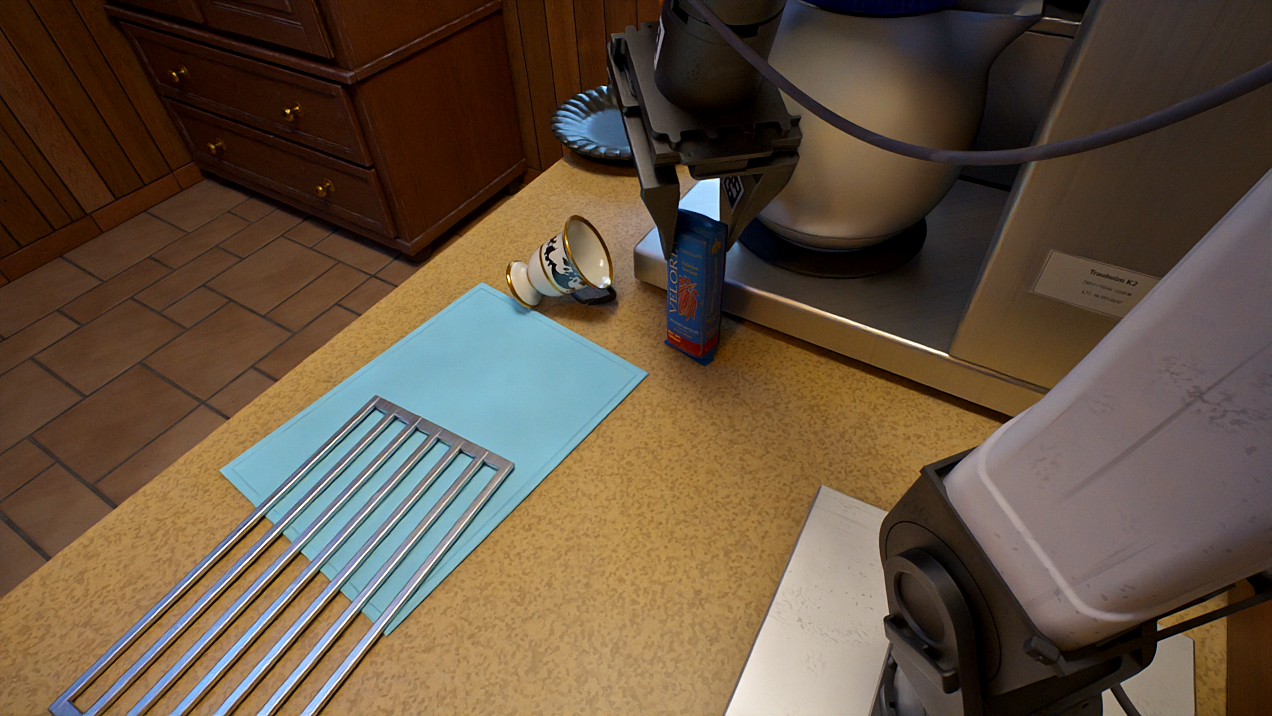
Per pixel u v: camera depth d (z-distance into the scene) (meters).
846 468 0.414
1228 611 0.187
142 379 1.730
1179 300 0.132
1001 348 0.398
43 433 1.616
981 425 0.434
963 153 0.224
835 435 0.432
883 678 0.306
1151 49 0.275
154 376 1.736
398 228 1.899
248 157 2.080
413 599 0.363
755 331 0.502
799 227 0.458
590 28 1.787
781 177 0.371
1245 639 0.320
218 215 2.256
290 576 0.377
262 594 0.370
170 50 1.922
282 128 1.853
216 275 2.028
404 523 0.396
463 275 0.560
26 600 0.372
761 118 0.350
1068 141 0.196
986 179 0.622
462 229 2.149
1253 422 0.125
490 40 1.911
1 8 1.806
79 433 1.612
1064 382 0.166
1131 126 0.180
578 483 0.413
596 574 0.372
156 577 0.379
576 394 0.461
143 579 0.379
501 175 2.154
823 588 0.346
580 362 0.483
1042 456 0.174
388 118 1.702
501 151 2.119
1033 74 0.550
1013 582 0.187
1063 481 0.170
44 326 1.888
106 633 0.358
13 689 0.339
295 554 0.382
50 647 0.354
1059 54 0.532
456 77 1.850
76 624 0.362
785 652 0.325
